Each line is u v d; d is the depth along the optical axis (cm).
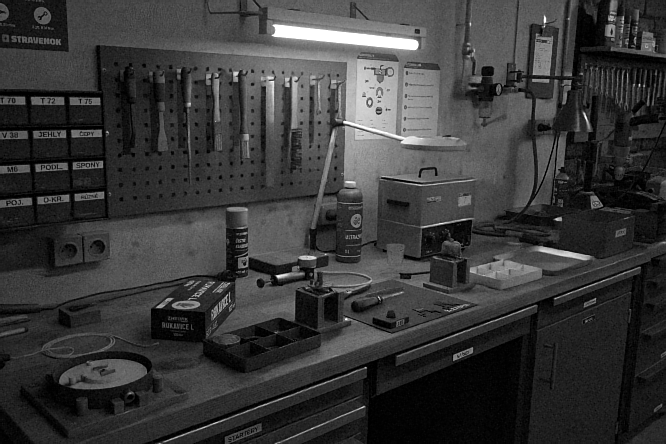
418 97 248.9
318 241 225.8
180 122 181.1
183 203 185.7
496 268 202.5
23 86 154.3
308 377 131.6
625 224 233.4
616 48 316.0
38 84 156.5
